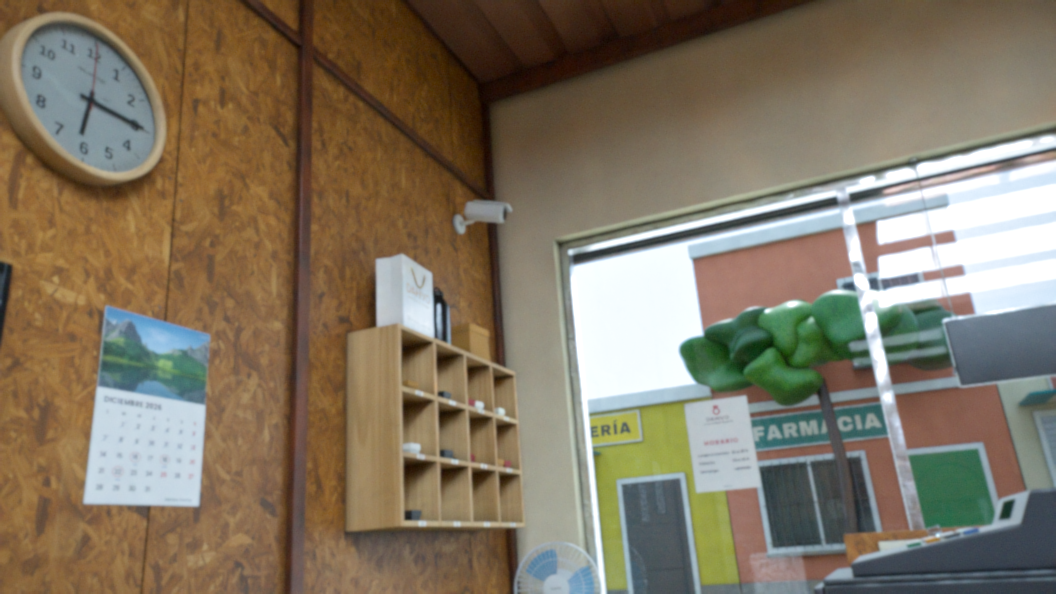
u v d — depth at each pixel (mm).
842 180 2676
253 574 1610
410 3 2812
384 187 2389
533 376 2868
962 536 1047
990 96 2499
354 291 2133
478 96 3237
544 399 2827
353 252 2165
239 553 1586
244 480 1634
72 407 1317
